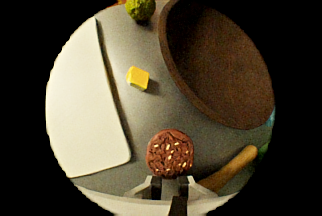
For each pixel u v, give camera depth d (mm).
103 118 148
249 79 186
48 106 134
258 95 166
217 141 192
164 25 115
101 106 149
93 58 152
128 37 179
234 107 160
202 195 62
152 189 82
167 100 182
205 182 157
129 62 176
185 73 155
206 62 188
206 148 187
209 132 190
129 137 167
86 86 147
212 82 185
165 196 168
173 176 164
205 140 188
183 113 185
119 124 151
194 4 146
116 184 157
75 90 144
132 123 169
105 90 152
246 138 205
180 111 184
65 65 143
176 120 182
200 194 67
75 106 142
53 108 135
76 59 147
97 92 149
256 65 182
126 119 168
